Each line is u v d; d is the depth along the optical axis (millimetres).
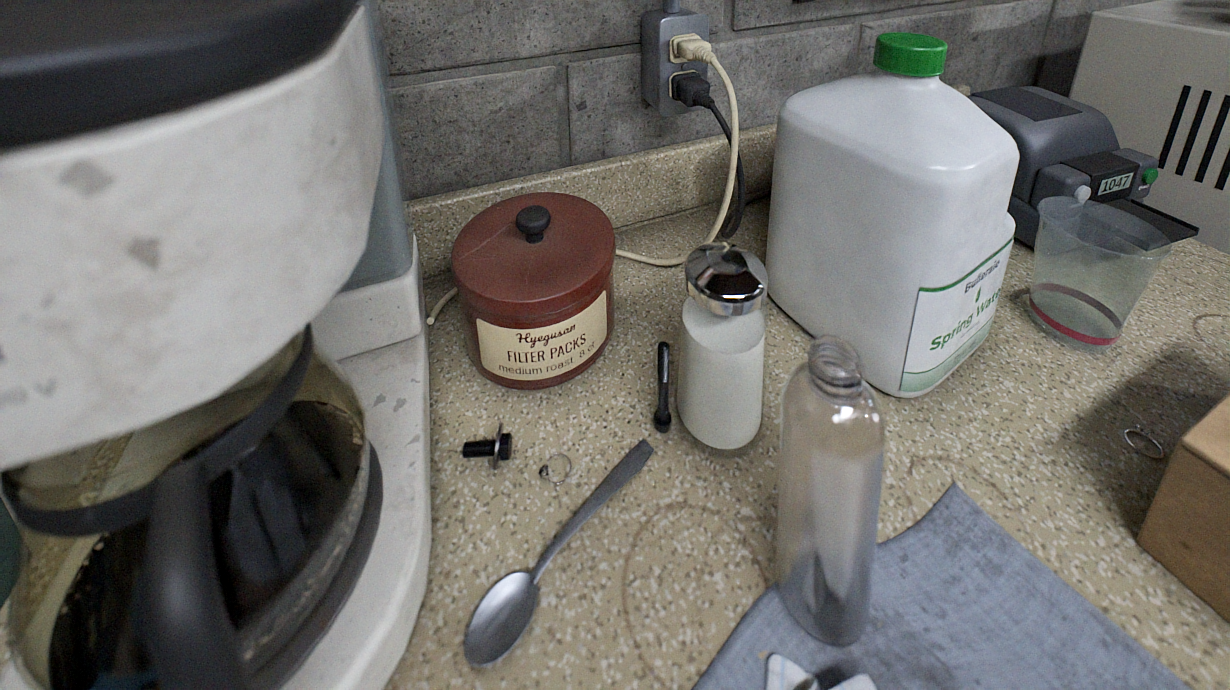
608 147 546
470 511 300
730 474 316
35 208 118
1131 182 490
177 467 179
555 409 359
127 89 126
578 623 253
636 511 298
